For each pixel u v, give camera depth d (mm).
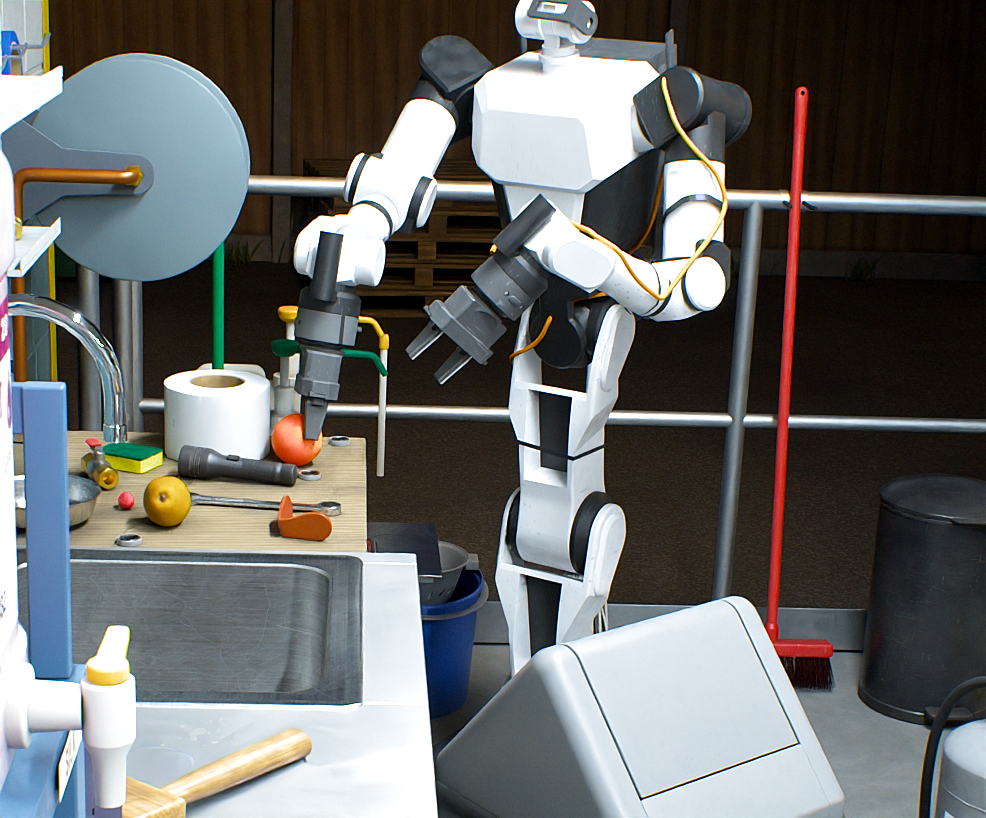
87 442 2657
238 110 11687
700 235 2840
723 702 2231
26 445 1166
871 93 11770
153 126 2850
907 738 4019
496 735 2221
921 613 4024
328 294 2674
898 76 11735
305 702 1901
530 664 2158
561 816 2151
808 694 4226
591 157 2896
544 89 2922
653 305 2798
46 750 1113
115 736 1067
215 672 2323
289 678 2326
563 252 2655
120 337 4043
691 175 2841
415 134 2991
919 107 11806
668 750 2157
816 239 12033
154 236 2899
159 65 2824
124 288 4014
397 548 3629
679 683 2210
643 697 2174
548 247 2656
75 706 1063
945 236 12045
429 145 2991
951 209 4116
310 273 2709
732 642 2281
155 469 2723
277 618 2308
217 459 2668
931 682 4057
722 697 2234
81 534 2441
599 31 11600
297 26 11550
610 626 4426
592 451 3193
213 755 1787
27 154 2837
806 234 12022
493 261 2695
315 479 2698
